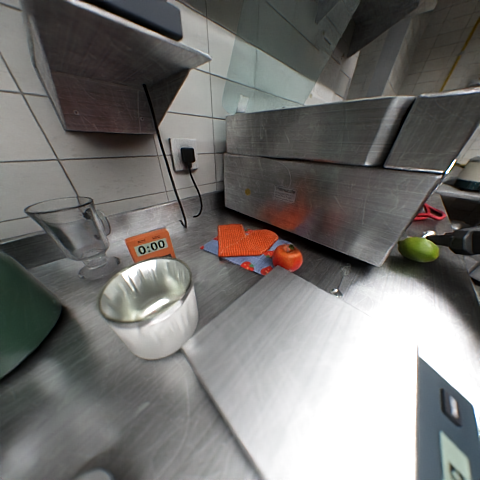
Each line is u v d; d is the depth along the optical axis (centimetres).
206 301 27.6
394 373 15.8
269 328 19.4
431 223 56.8
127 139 38.1
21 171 29.4
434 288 31.1
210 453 14.2
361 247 34.1
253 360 16.5
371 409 13.6
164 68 25.4
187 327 20.3
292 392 14.5
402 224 28.2
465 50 172.5
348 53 88.8
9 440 14.6
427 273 34.7
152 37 17.7
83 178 35.5
